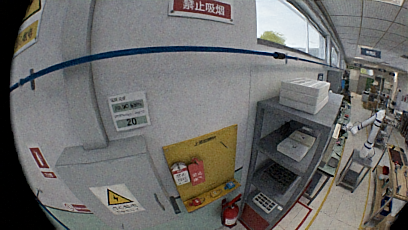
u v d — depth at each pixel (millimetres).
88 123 250
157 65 402
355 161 1085
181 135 515
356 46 2407
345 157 1864
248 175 903
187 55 456
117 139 355
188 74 477
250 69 659
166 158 478
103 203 215
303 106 567
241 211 1086
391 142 1355
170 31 397
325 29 1561
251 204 939
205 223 822
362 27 1128
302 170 525
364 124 1110
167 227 574
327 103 674
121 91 345
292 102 620
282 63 834
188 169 524
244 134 755
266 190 769
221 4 470
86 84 233
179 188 549
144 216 326
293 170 559
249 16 578
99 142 278
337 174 1527
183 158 527
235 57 586
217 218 907
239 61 605
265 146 772
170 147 480
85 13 171
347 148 2119
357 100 5862
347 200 897
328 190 1283
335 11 1108
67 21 134
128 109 350
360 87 7313
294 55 927
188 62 465
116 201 251
